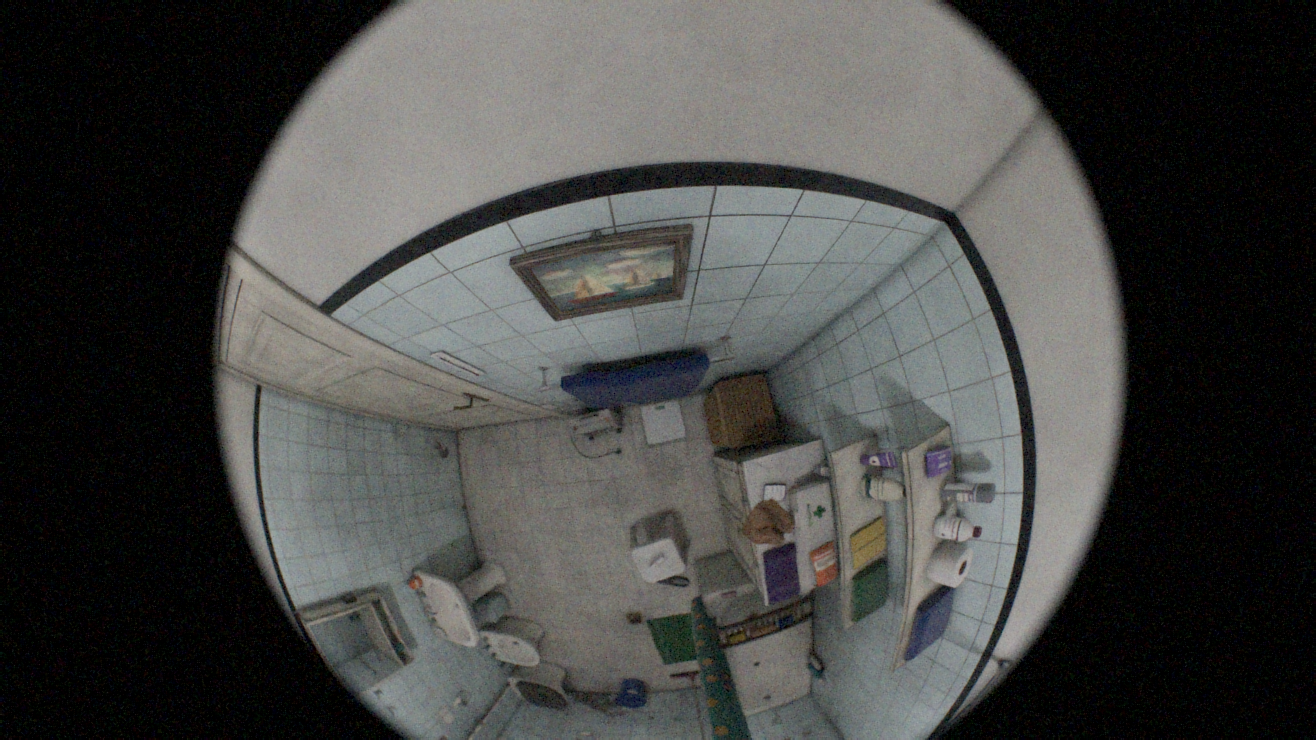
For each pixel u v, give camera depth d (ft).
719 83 0.577
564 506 6.035
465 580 4.101
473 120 0.491
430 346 1.783
